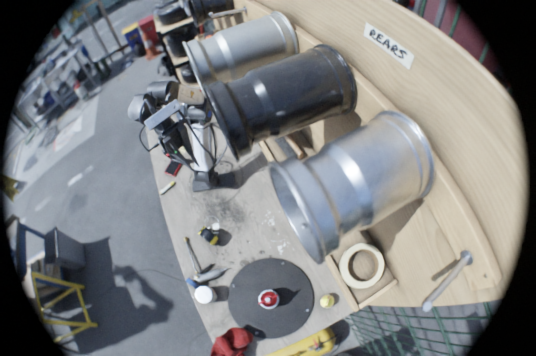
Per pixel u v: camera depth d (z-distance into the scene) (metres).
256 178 1.075
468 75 0.149
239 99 0.307
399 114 0.257
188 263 0.921
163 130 0.547
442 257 0.294
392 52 0.239
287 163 0.253
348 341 1.379
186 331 1.502
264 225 0.973
